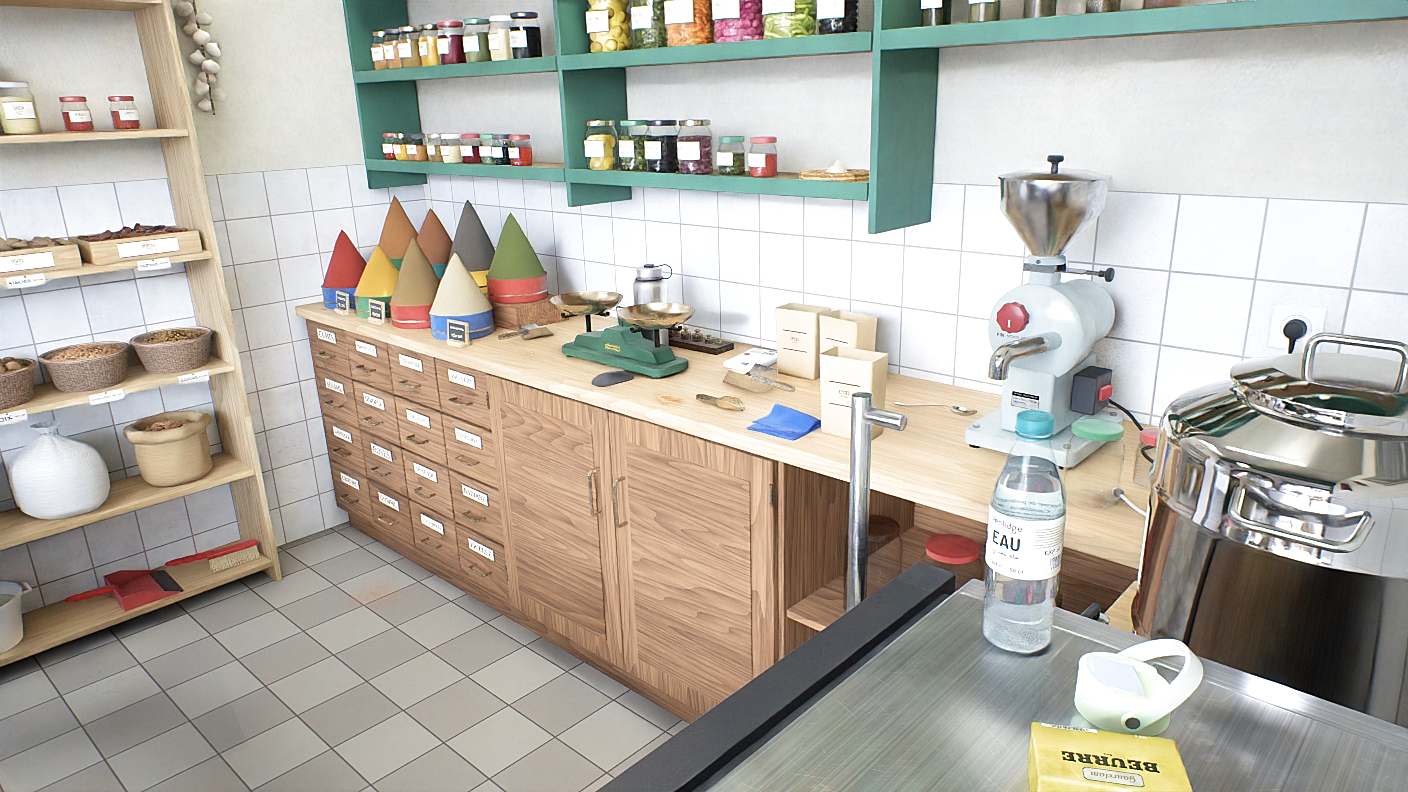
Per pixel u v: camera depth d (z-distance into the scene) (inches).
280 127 123.63
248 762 90.17
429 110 134.58
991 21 66.23
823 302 94.44
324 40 125.67
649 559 87.55
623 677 99.97
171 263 116.95
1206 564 35.30
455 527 114.54
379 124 132.05
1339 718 29.04
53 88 104.65
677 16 87.13
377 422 121.88
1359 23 59.68
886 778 27.02
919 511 92.13
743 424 77.46
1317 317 64.91
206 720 96.56
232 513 128.71
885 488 66.50
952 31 68.34
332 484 138.94
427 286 113.40
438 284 114.88
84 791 86.90
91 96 107.44
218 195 119.48
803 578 79.49
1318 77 61.85
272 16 120.23
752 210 97.80
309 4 123.33
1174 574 36.99
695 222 103.85
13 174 103.48
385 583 123.35
